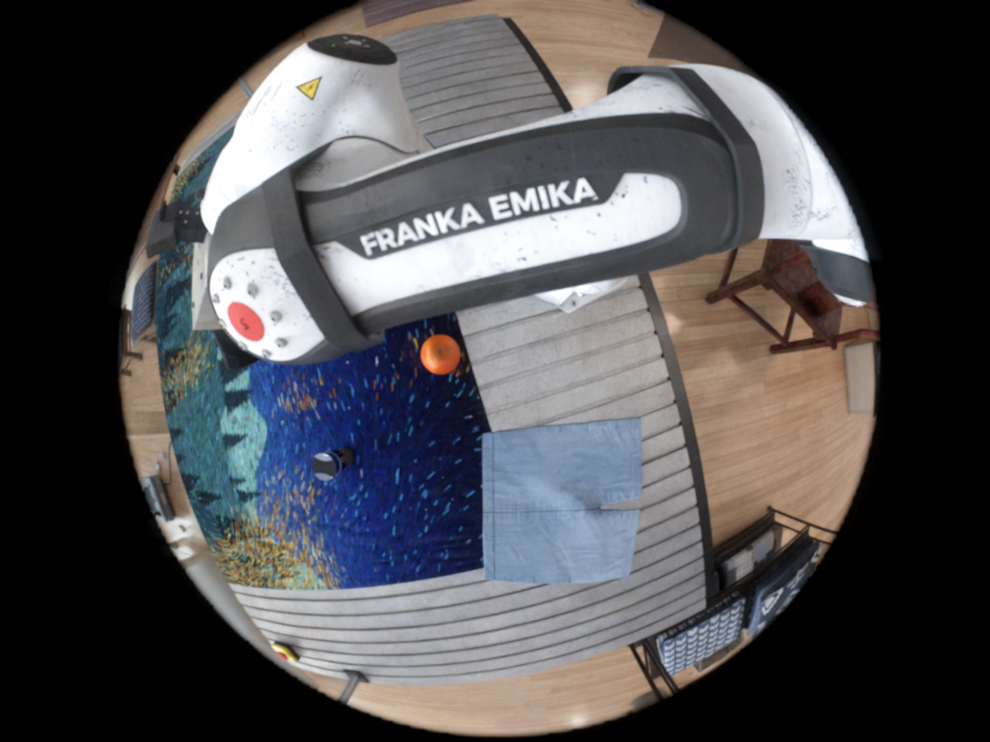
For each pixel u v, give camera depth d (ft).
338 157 0.549
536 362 2.511
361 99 0.551
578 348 2.518
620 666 4.452
